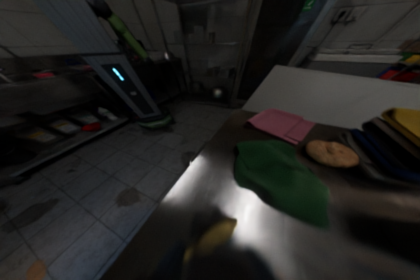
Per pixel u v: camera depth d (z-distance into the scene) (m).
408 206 0.158
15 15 0.856
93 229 0.672
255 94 1.092
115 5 1.279
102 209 0.752
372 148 0.205
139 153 1.128
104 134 1.370
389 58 0.740
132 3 1.394
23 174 0.963
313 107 0.763
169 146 1.199
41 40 0.991
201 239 0.126
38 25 0.950
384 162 0.184
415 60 2.211
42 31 0.977
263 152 0.186
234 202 0.165
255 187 0.169
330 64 0.874
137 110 1.107
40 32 0.971
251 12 1.099
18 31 0.892
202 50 1.578
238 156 0.213
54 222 0.701
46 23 0.976
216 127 1.452
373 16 0.878
